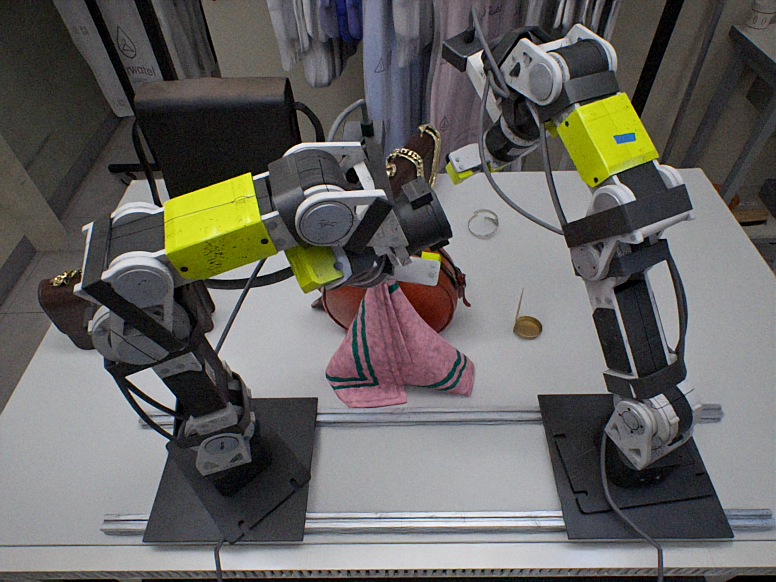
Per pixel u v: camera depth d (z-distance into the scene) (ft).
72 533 2.218
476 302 3.034
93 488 2.348
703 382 2.636
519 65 1.827
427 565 2.109
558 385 2.646
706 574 2.178
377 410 2.502
